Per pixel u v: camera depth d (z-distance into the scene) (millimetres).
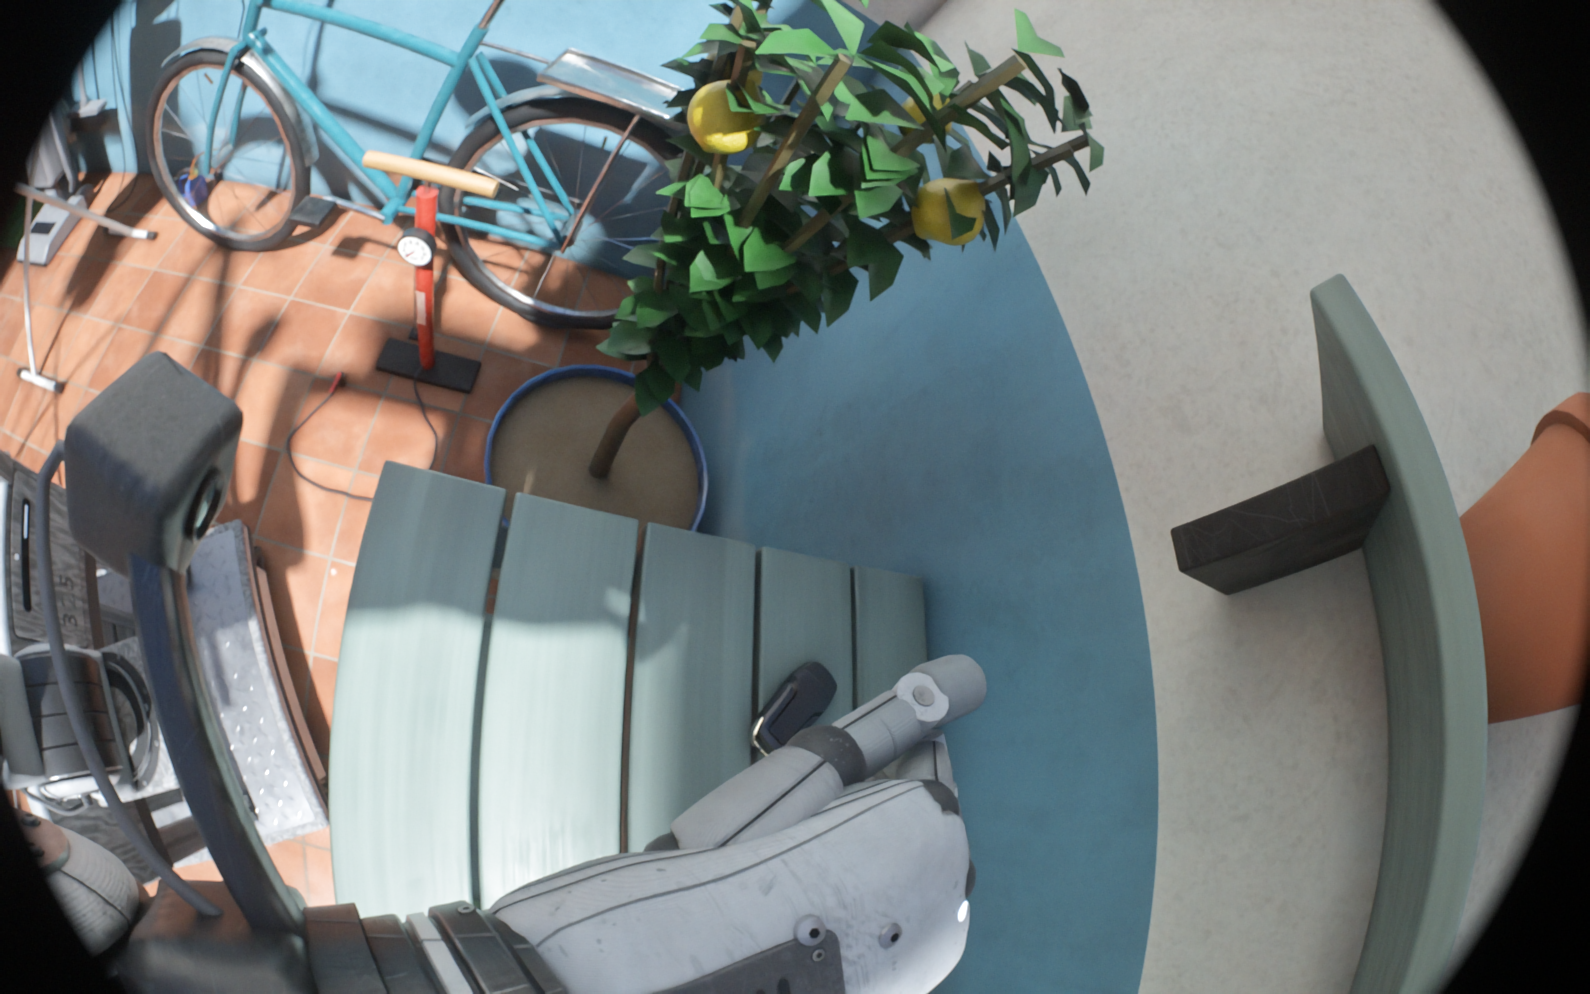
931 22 658
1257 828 159
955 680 137
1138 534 295
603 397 882
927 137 215
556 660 266
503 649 251
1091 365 351
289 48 431
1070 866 257
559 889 65
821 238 418
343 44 506
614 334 467
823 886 74
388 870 164
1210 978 129
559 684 262
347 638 200
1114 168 336
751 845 81
